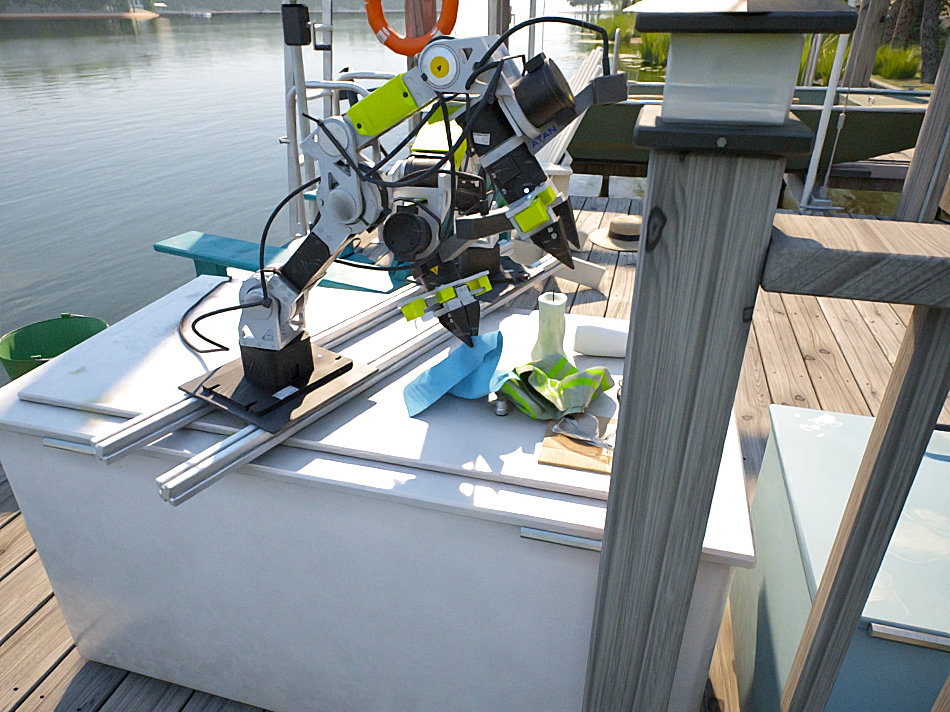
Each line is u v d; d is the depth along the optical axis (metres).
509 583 0.855
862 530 0.571
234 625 1.064
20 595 1.422
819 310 2.752
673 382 0.526
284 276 0.852
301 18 2.271
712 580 0.766
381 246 3.509
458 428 0.922
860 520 0.567
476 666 0.948
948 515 0.903
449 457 0.862
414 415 0.952
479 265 1.311
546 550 0.813
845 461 1.011
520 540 0.817
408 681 1.007
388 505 0.851
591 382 0.918
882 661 0.777
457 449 0.878
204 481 0.801
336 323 1.159
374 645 0.989
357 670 1.029
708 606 0.785
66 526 1.065
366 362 1.030
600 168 6.087
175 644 1.136
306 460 0.880
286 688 1.105
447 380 0.944
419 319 1.246
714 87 0.429
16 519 1.635
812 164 4.166
